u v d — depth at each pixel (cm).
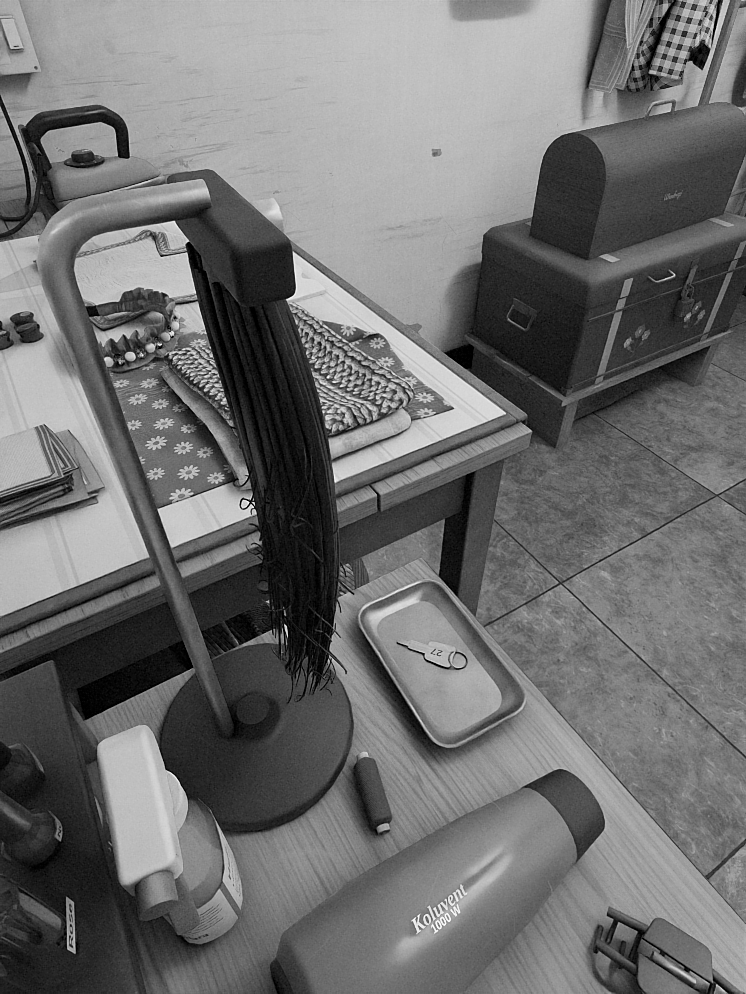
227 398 29.2
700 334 196.0
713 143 164.2
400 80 150.7
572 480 180.1
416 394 69.0
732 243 174.8
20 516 53.7
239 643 93.5
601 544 161.5
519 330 182.7
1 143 117.5
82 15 112.8
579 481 179.7
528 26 160.0
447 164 171.5
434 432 64.1
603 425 199.7
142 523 29.4
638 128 153.8
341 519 57.9
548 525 166.7
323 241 165.4
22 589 49.2
